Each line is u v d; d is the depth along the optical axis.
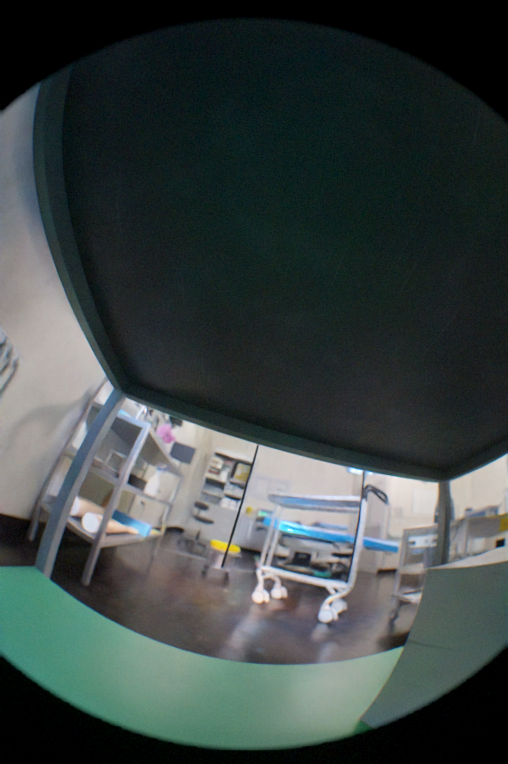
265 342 0.342
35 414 0.700
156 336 0.397
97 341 0.408
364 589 1.643
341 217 0.172
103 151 0.130
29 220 0.368
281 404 0.467
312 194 0.162
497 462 3.113
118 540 0.858
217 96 0.083
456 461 0.475
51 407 0.801
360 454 0.557
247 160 0.146
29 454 0.670
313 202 0.169
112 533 0.926
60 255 0.235
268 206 0.184
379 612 0.866
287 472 5.530
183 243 0.239
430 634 0.077
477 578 0.084
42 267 0.536
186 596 0.924
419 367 0.285
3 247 0.321
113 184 0.173
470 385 0.267
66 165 0.134
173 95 0.078
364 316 0.256
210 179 0.168
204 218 0.208
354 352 0.307
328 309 0.266
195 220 0.211
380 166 0.114
